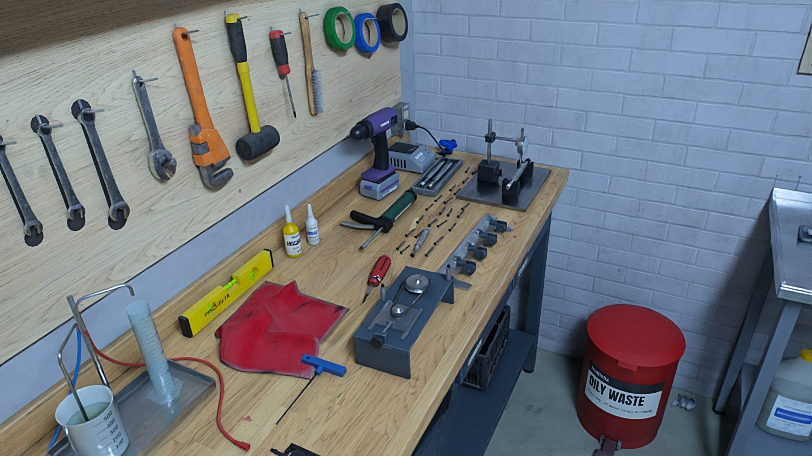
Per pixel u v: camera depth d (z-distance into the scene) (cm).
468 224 161.9
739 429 163.2
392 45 188.8
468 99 206.3
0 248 89.1
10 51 84.7
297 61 145.9
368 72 178.5
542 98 193.6
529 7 181.6
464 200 174.5
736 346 196.0
